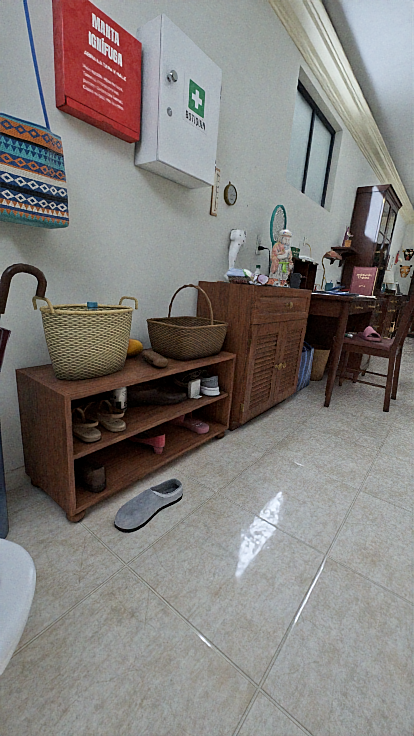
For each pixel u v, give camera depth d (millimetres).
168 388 1547
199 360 1334
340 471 1400
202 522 1039
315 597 814
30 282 1018
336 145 2797
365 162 3423
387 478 1374
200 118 1246
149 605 761
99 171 1114
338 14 1897
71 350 923
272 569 886
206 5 1309
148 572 847
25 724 540
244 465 1387
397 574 900
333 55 2059
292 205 2314
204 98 1239
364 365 2865
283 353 1864
